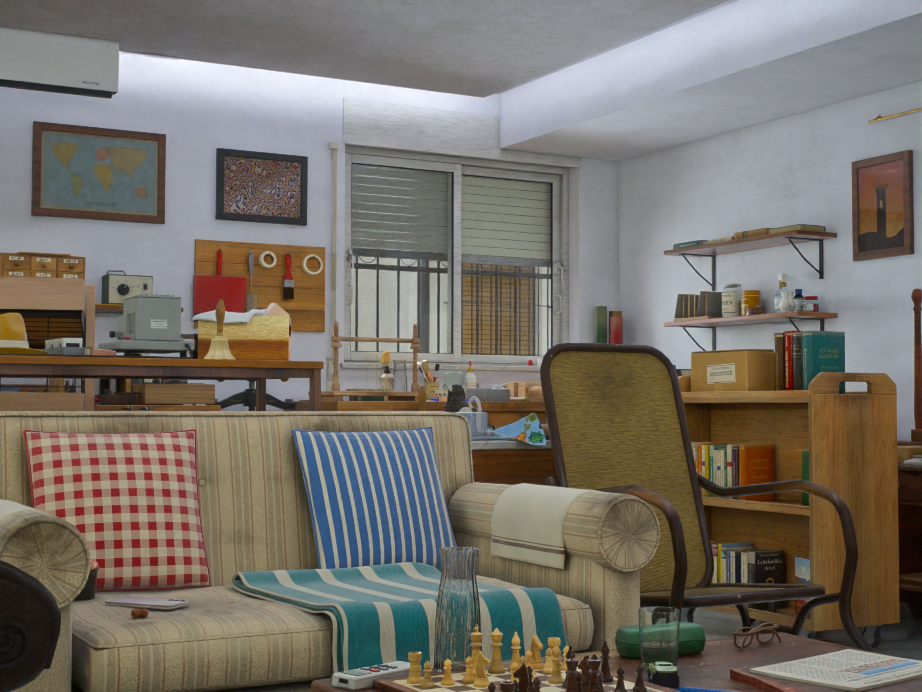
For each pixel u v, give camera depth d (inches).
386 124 272.03
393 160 277.39
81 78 228.06
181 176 251.54
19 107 237.97
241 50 237.30
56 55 226.21
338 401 235.82
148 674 98.38
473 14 215.10
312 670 104.67
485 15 215.64
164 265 249.31
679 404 153.03
